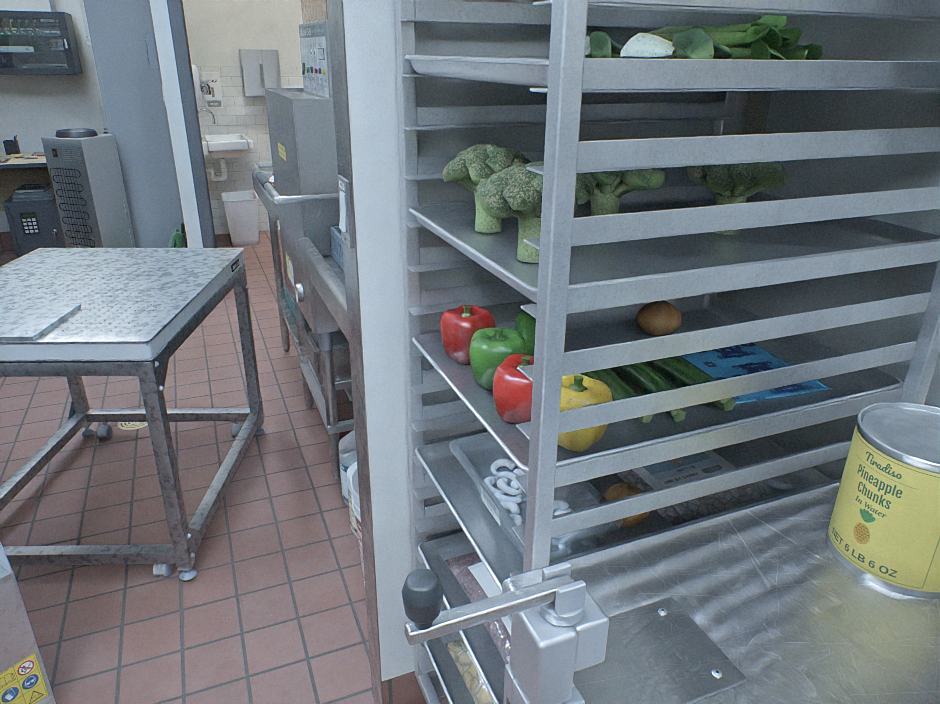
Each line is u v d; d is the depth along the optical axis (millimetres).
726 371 1139
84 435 2794
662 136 1307
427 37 1075
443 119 1093
